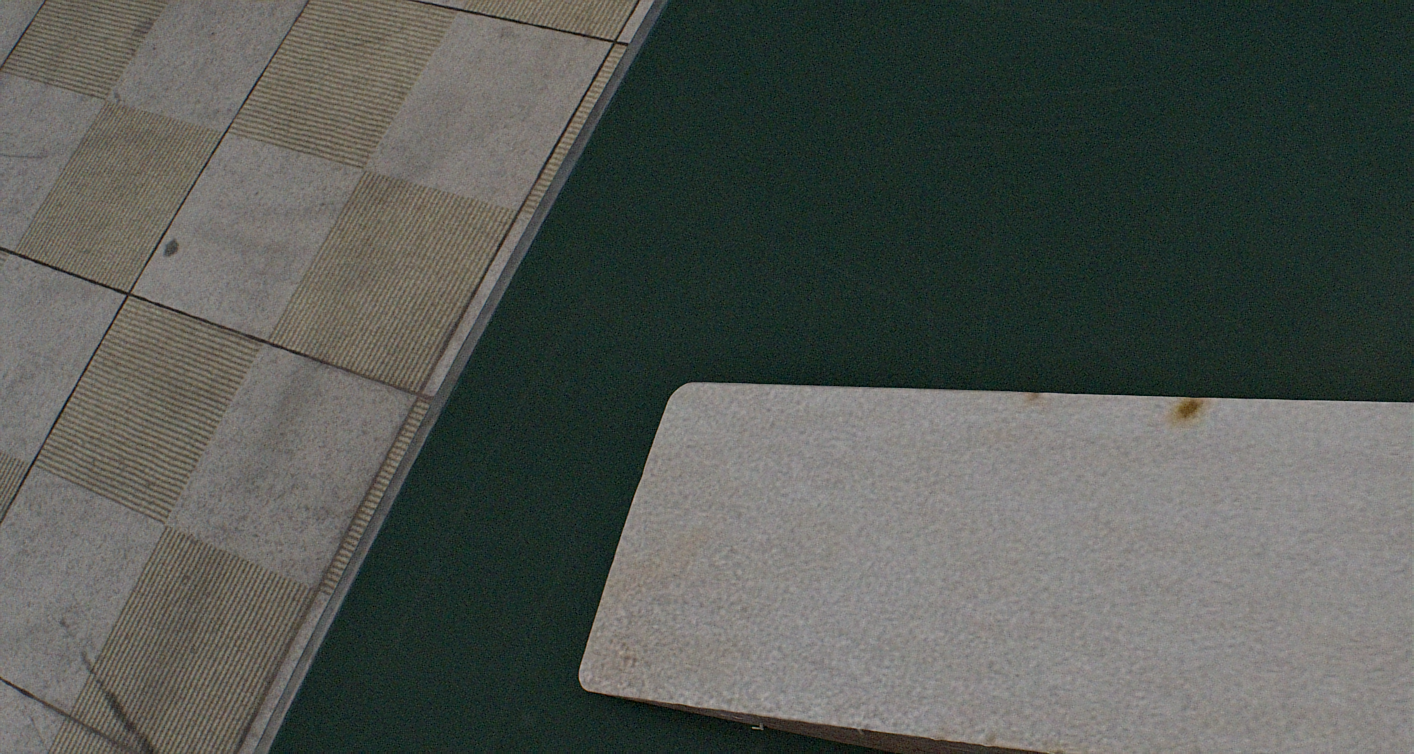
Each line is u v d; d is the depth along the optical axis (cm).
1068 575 21.6
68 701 118.8
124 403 129.8
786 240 26.3
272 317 130.6
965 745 21.2
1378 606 19.9
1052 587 21.6
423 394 124.6
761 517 23.7
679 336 25.9
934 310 25.3
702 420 24.9
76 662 120.2
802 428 24.1
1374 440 20.9
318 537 121.0
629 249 26.8
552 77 135.7
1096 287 25.0
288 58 142.6
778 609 22.9
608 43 136.1
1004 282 25.3
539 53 137.1
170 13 148.4
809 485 23.7
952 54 27.3
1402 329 23.8
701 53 28.2
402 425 123.8
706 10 28.6
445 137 135.1
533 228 27.4
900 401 23.7
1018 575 21.8
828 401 24.2
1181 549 21.2
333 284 130.8
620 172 27.5
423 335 127.0
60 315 135.2
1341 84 25.7
